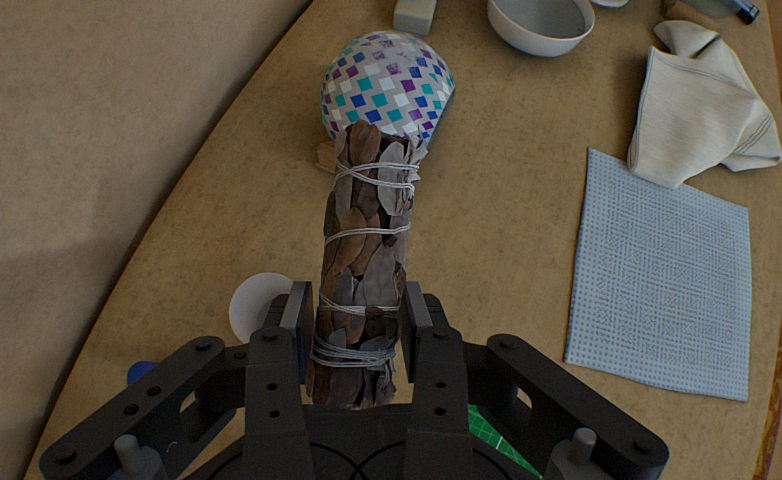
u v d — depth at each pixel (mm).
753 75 519
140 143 355
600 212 419
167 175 417
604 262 402
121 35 274
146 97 335
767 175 459
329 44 470
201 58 382
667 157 422
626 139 454
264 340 116
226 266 382
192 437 102
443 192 417
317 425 86
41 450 315
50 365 336
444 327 123
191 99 398
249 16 420
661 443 77
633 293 394
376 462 77
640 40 512
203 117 433
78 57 246
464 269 394
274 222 398
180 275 377
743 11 548
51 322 322
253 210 401
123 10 263
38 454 313
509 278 394
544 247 406
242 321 368
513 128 446
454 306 383
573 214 419
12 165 231
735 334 385
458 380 93
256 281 380
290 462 66
